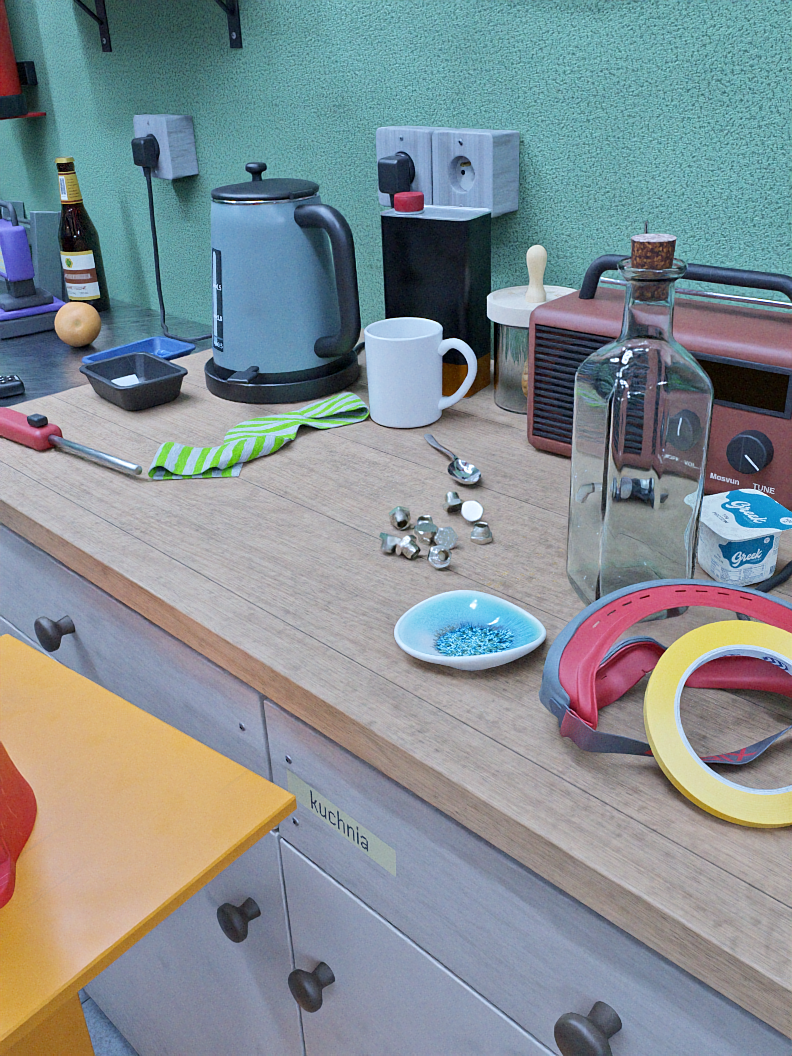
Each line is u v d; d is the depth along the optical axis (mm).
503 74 1058
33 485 920
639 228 1007
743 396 776
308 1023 839
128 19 1498
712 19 883
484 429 999
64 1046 706
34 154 1850
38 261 1759
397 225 1038
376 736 580
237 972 919
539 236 1098
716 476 819
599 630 545
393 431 1005
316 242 1065
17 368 1422
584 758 550
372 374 997
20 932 555
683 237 976
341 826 674
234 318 1076
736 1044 469
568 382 884
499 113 1079
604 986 527
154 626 785
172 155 1462
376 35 1164
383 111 1198
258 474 921
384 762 584
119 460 925
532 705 595
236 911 812
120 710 735
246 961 893
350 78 1217
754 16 857
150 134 1483
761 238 920
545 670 537
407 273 1055
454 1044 668
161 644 784
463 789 536
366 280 1323
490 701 600
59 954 541
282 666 642
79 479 928
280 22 1270
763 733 563
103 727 718
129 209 1681
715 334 784
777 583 701
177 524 834
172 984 1077
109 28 1541
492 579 731
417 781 566
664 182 970
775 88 865
